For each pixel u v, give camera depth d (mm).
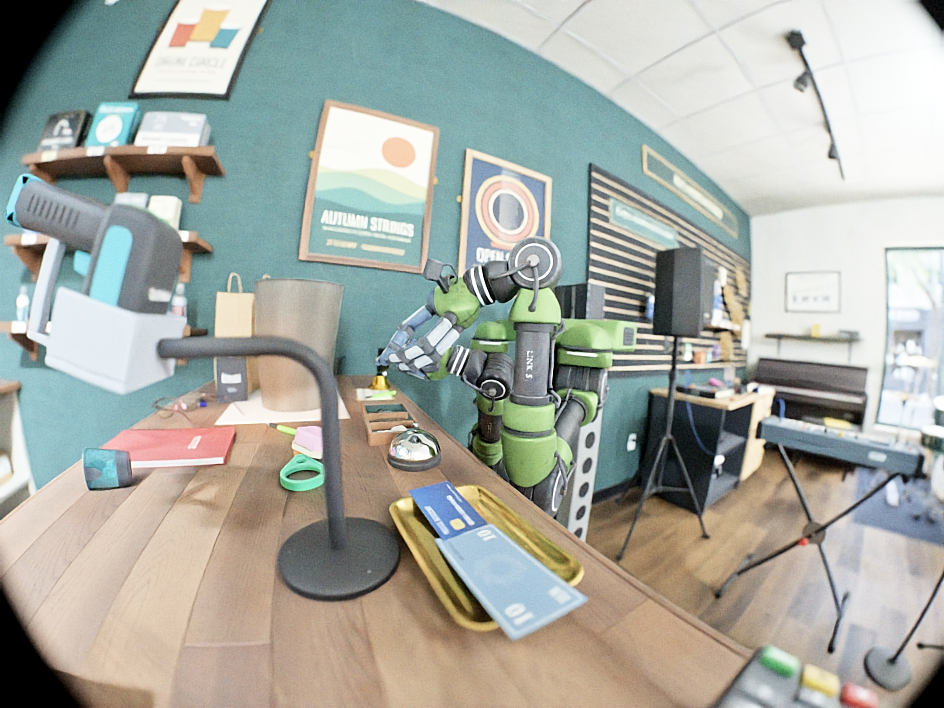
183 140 691
